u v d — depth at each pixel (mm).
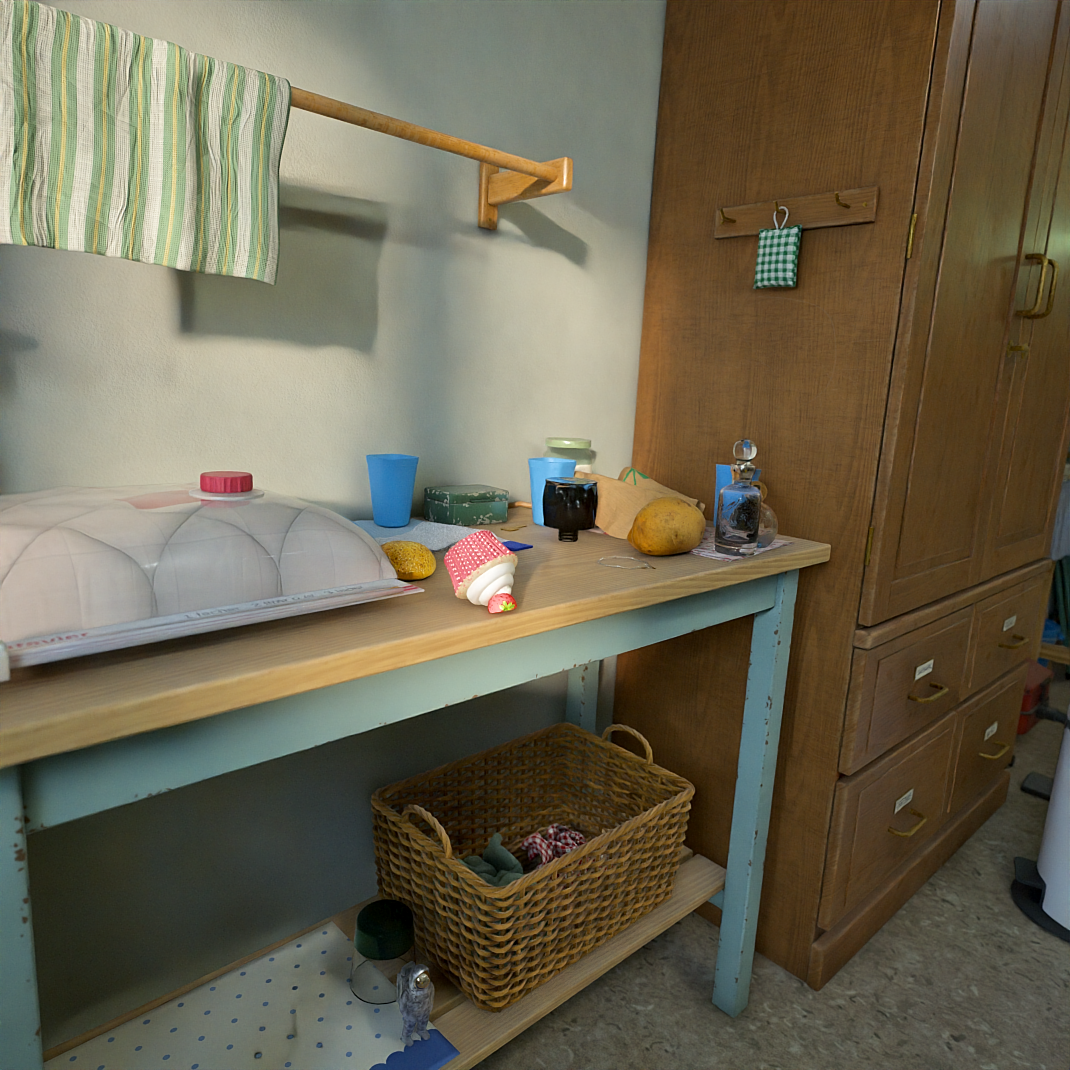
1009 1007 1339
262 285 998
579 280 1375
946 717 1581
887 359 1169
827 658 1284
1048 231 1496
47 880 945
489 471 1310
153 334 920
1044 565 1856
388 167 1088
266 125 799
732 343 1360
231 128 781
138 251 743
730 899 1265
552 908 1009
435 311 1182
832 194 1195
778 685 1186
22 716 477
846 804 1291
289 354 1038
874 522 1208
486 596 731
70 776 528
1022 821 1939
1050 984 1397
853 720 1265
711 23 1333
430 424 1212
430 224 1150
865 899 1473
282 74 969
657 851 1158
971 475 1432
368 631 666
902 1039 1261
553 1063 1183
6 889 504
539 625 759
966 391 1342
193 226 761
